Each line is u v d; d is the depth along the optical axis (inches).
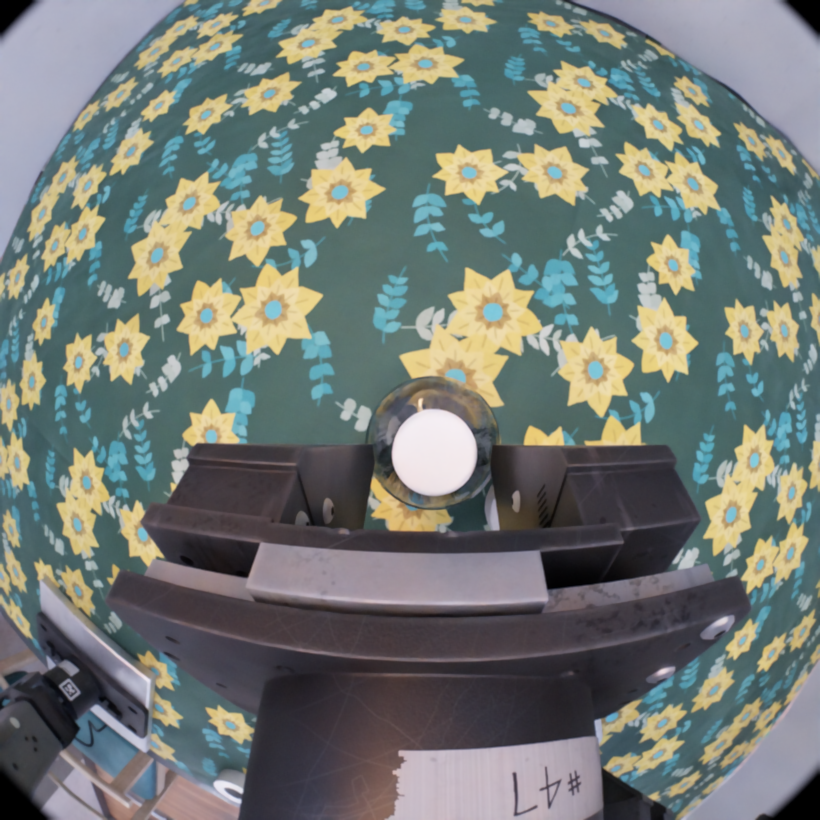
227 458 2.80
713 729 9.70
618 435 10.35
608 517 2.31
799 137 9.15
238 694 2.53
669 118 10.34
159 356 11.02
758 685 9.63
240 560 2.24
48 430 11.29
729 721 9.65
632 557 2.40
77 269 11.33
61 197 11.56
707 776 9.49
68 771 31.11
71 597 11.18
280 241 10.88
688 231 10.29
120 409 11.08
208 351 10.93
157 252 11.11
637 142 10.41
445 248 10.65
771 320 10.07
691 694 9.91
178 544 2.23
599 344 10.41
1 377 11.57
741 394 10.12
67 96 10.14
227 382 10.88
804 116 7.66
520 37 10.66
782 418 9.99
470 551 2.04
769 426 10.03
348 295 10.76
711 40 7.91
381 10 10.96
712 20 6.70
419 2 10.90
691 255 10.28
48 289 11.43
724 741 9.59
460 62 10.75
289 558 2.01
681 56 10.17
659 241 10.35
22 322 11.51
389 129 10.80
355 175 10.82
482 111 10.68
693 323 10.26
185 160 11.16
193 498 2.55
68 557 11.18
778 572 9.83
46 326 11.39
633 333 10.37
